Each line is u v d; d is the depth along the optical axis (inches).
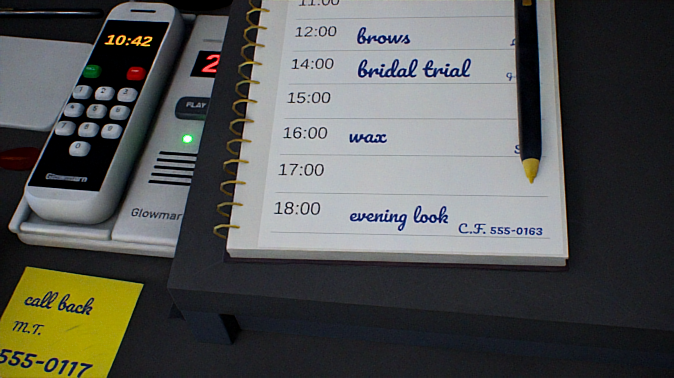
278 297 13.38
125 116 17.07
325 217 13.37
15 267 16.88
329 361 14.94
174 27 18.89
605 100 14.33
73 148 16.57
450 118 13.94
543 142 13.52
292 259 13.56
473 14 14.87
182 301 14.03
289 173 13.82
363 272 13.40
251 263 13.71
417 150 13.73
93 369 15.27
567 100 14.42
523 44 13.99
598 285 12.84
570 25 15.13
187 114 17.70
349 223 13.27
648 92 14.30
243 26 16.03
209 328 14.85
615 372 14.31
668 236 13.07
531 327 12.96
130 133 16.96
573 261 13.07
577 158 13.88
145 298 16.13
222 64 15.67
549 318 12.69
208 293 13.64
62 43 20.69
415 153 13.71
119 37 18.67
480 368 14.59
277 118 14.35
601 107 14.27
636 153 13.79
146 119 17.59
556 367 14.47
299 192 13.63
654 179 13.54
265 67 14.90
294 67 14.80
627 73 14.52
